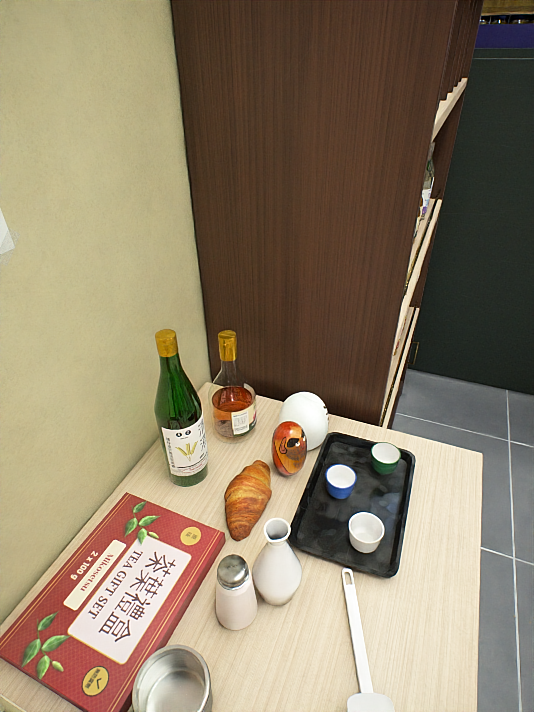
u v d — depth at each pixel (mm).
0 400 532
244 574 544
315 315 851
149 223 724
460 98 1537
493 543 1625
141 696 499
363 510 739
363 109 634
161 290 796
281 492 774
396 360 1677
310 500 755
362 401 921
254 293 877
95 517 736
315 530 710
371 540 685
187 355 935
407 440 873
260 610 613
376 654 567
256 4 614
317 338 878
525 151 1759
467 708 521
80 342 636
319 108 654
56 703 528
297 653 569
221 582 543
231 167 755
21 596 633
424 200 1483
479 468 814
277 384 986
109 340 693
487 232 1969
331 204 724
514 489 1820
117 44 583
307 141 686
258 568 591
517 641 1359
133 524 697
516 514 1723
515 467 1914
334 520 724
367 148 659
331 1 581
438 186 1711
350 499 757
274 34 625
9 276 508
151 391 835
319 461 809
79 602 599
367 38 587
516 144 1758
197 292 918
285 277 831
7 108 465
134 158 659
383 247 730
